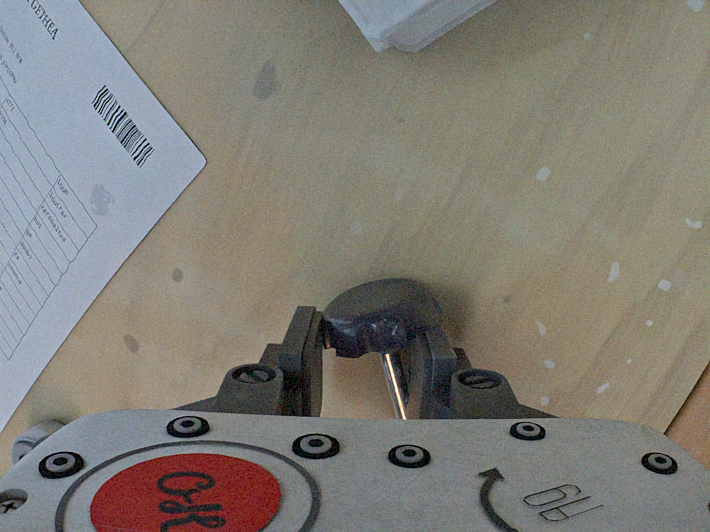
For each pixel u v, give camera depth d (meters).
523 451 0.062
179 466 0.056
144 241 0.174
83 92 0.168
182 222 0.168
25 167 0.182
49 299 0.192
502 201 0.141
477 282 0.148
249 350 0.172
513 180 0.139
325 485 0.054
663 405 0.140
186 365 0.180
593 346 0.142
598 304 0.140
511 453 0.062
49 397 0.206
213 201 0.164
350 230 0.154
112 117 0.167
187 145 0.161
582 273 0.139
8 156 0.184
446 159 0.143
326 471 0.057
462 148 0.141
